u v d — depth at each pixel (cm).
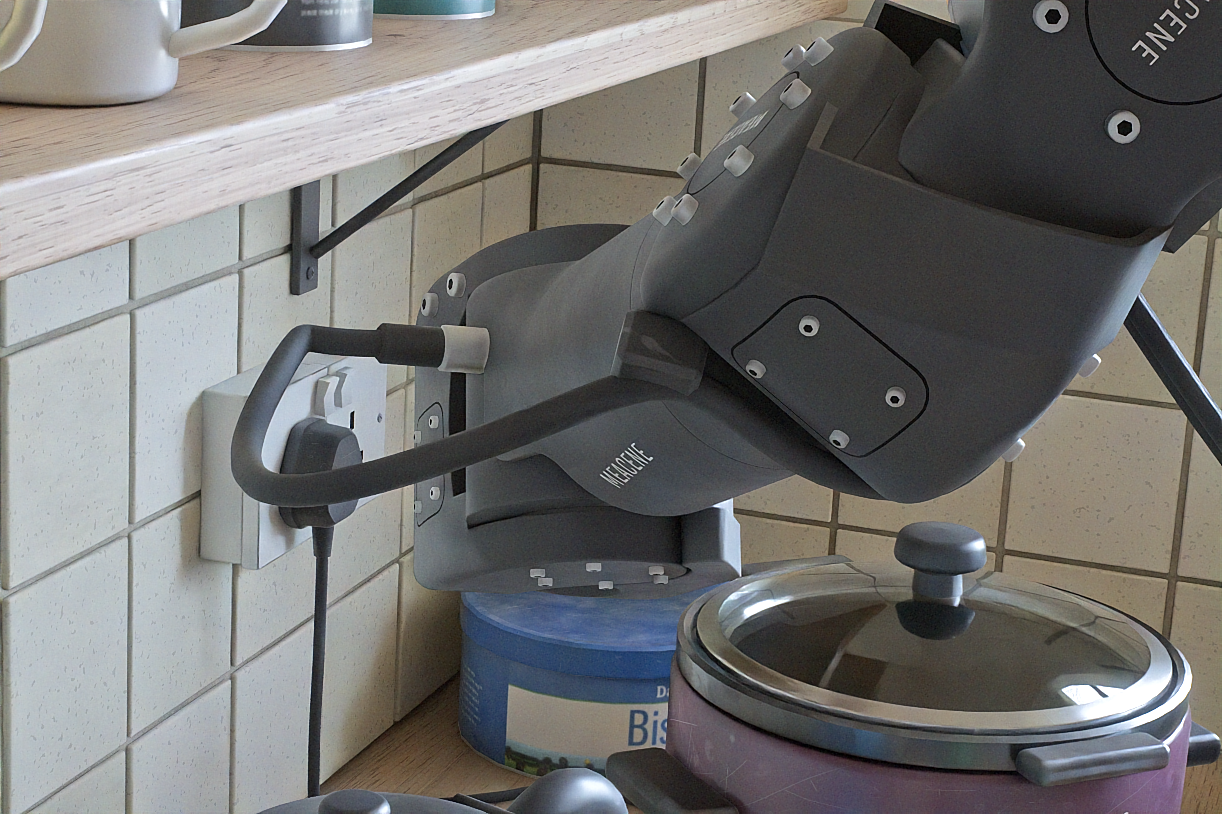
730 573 61.4
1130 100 43.9
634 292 51.5
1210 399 52.4
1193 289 145.9
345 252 132.5
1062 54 43.8
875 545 155.9
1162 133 44.1
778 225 44.7
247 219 121.3
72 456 108.4
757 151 45.7
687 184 49.0
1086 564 152.1
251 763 129.9
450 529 63.0
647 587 63.8
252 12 77.8
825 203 44.3
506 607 145.1
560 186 157.4
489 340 60.1
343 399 125.6
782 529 157.6
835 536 157.0
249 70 87.0
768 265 45.3
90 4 75.4
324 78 86.0
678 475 54.1
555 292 57.1
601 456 55.4
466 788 140.5
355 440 122.8
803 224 44.6
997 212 43.9
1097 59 43.7
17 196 64.3
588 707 140.4
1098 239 44.2
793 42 150.5
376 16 105.1
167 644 119.4
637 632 142.2
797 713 109.1
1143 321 51.2
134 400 113.2
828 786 108.8
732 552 60.5
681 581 62.8
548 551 59.5
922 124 45.2
